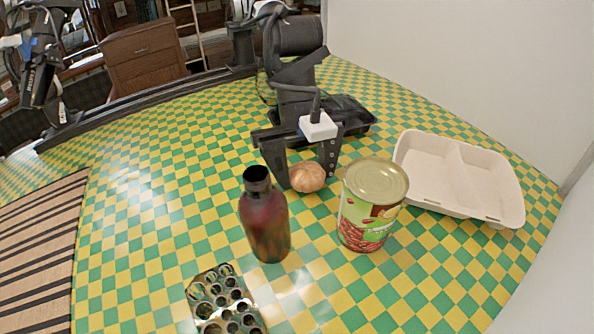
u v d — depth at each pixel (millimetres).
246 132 532
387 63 716
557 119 330
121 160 482
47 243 307
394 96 647
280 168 362
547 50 302
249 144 498
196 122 580
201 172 440
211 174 434
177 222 355
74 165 480
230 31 670
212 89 732
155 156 485
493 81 438
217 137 524
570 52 262
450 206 305
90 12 2047
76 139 577
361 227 266
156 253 313
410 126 529
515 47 360
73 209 368
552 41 285
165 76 1450
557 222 276
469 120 535
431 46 551
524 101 387
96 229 341
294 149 478
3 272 249
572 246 156
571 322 78
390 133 509
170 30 1294
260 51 3591
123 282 275
